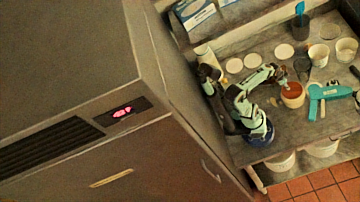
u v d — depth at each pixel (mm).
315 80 1795
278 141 1718
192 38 1529
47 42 1051
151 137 1129
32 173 1129
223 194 1938
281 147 1699
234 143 1797
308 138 1673
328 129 1659
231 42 2003
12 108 970
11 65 1062
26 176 1134
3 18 1197
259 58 1971
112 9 1010
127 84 859
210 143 1518
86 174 1239
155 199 1697
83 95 893
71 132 976
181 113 1166
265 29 1937
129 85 862
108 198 1508
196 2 1531
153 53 1124
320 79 1788
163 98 993
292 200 2407
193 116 1377
